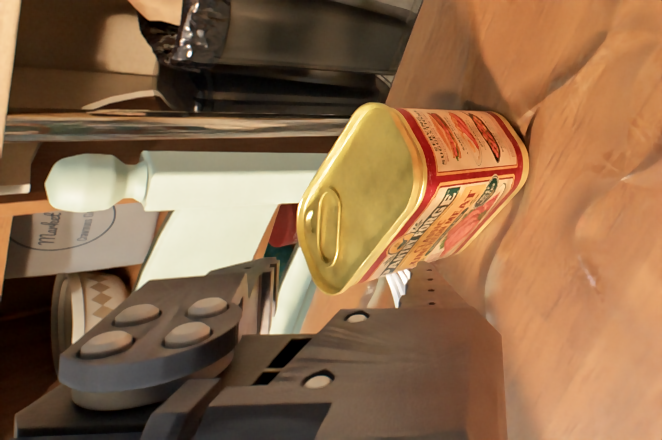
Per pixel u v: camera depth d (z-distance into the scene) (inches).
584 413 9.18
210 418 2.38
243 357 3.16
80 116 32.03
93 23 46.55
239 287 3.65
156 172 13.22
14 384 47.62
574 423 9.31
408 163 7.75
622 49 8.98
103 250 44.97
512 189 9.93
